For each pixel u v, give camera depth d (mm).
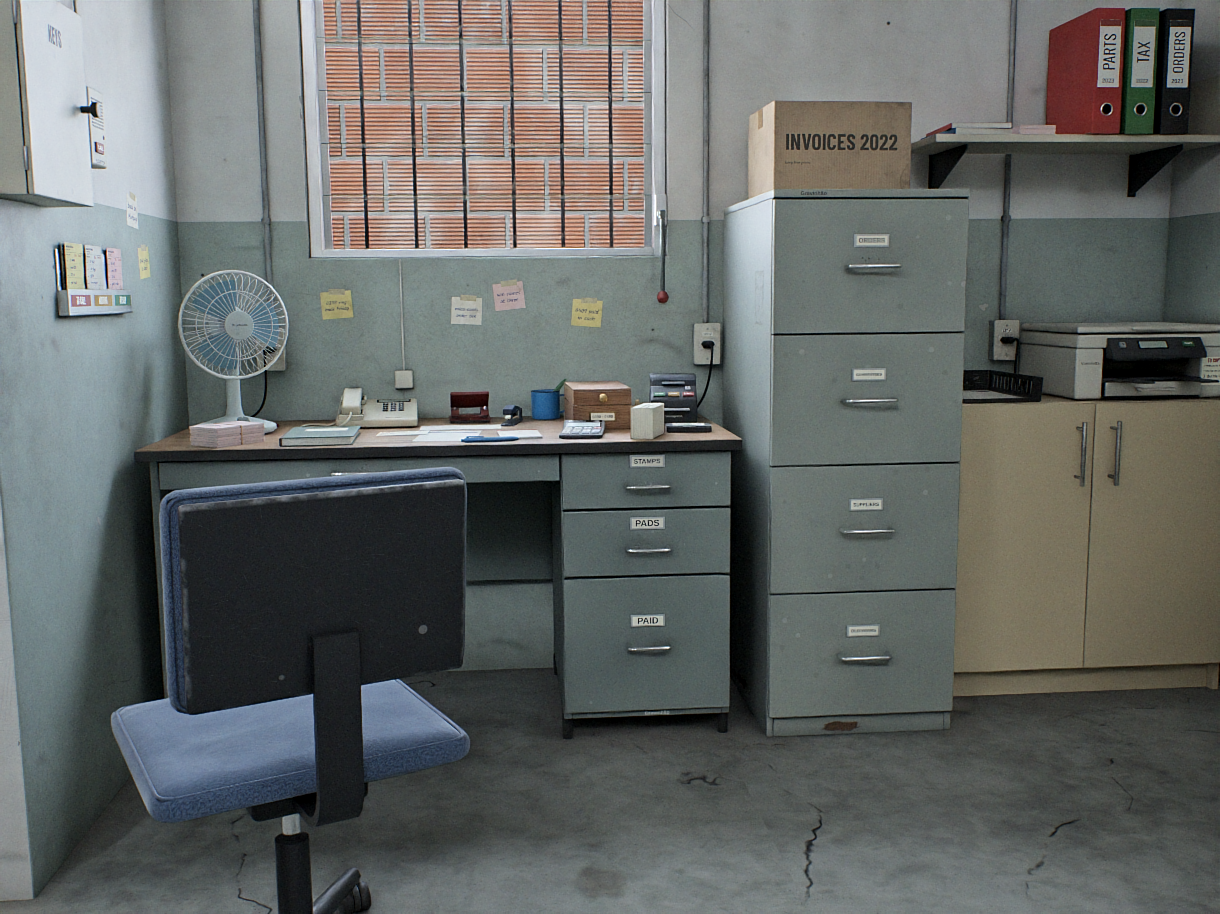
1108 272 3464
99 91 2607
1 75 1978
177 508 1419
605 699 2870
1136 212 3446
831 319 2770
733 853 2312
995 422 3056
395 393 3330
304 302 3274
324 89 3248
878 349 2790
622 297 3349
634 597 2841
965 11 3323
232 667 1466
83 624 2439
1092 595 3145
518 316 3331
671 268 3350
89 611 2475
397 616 1565
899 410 2814
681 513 2823
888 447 2825
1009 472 3078
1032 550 3113
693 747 2855
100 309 2518
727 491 2825
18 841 2144
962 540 3092
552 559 3388
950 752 2809
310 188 3253
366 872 2250
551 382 3365
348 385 3316
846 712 2908
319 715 1516
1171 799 2539
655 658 2867
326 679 1515
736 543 3242
